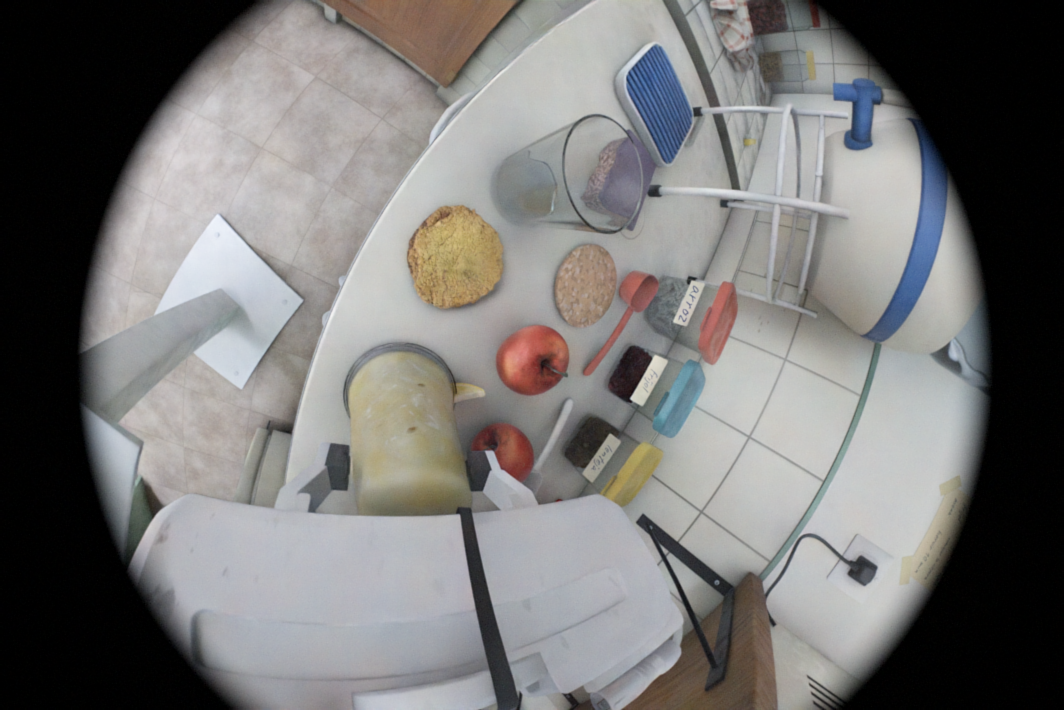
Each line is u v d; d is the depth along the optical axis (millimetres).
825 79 236
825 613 153
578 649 54
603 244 274
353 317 162
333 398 173
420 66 493
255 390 684
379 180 706
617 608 70
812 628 154
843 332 267
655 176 278
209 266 441
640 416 482
